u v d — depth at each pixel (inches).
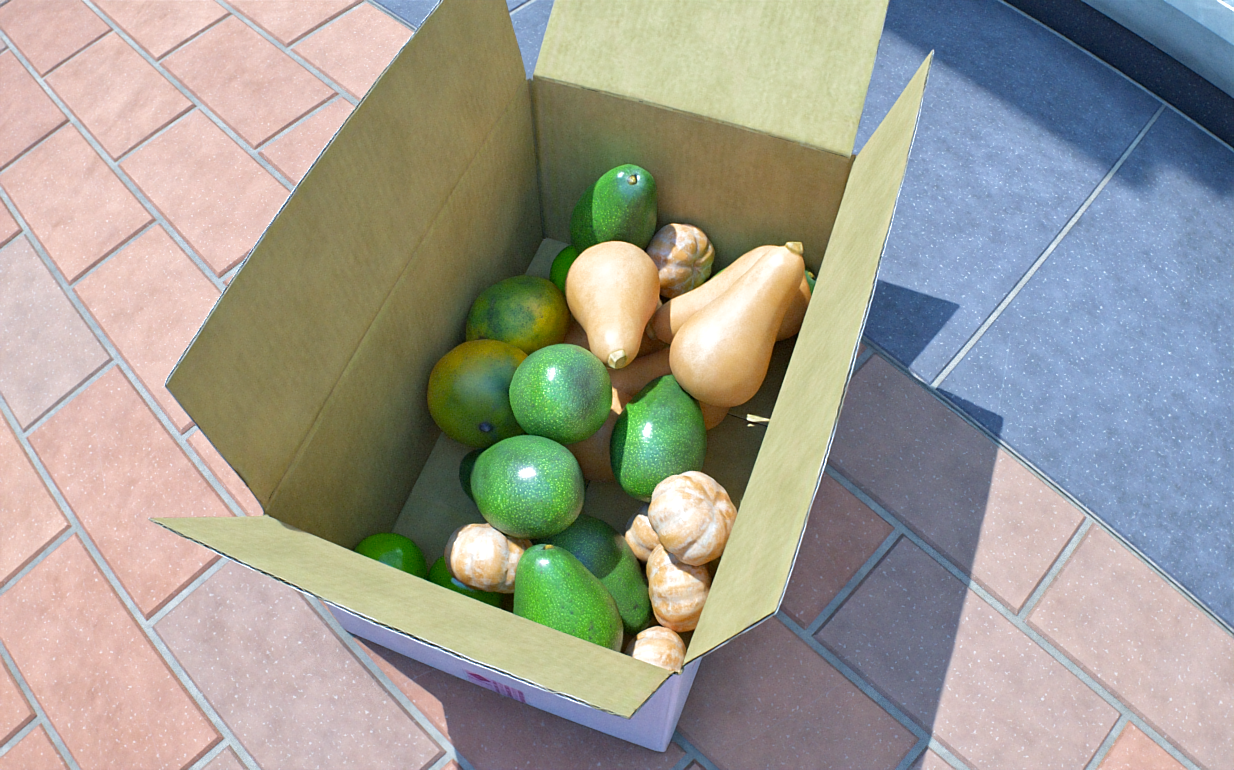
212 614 28.42
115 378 33.00
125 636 27.98
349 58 41.48
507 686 25.95
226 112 40.03
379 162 23.30
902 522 29.63
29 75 42.63
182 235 36.44
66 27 44.49
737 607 17.97
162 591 28.78
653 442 26.26
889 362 32.73
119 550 29.51
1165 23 38.99
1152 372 32.07
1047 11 41.56
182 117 40.21
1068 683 26.53
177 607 28.53
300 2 43.92
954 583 28.41
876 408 31.67
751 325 26.57
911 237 35.38
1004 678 26.76
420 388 28.71
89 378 33.16
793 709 26.65
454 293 29.05
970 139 38.08
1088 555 28.62
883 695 26.82
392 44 41.83
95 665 27.43
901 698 26.64
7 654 27.65
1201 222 35.78
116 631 28.06
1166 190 36.69
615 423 27.38
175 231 36.69
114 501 30.43
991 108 39.08
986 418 31.33
